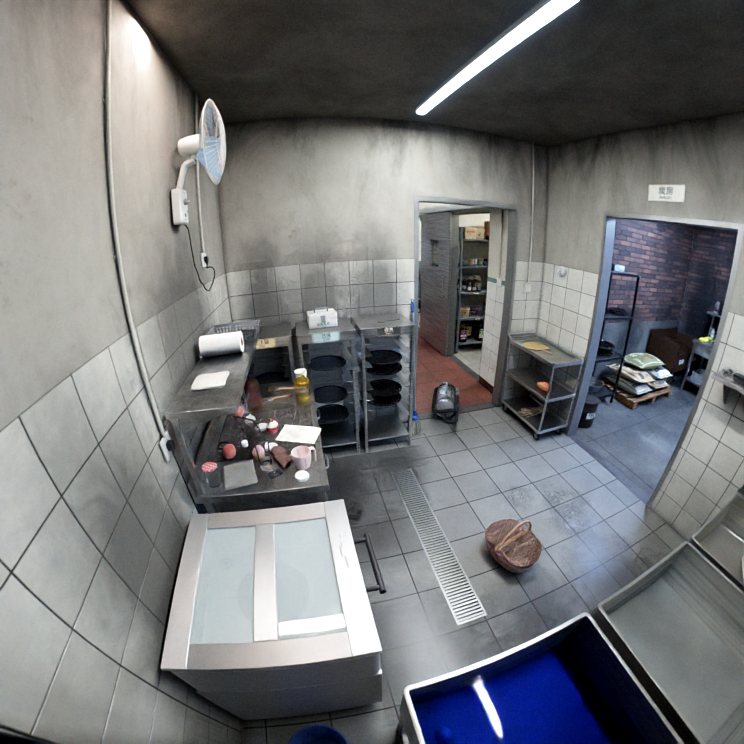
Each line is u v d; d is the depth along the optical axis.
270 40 0.965
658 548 1.570
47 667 0.283
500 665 0.687
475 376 4.283
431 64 1.254
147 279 1.021
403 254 2.659
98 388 0.684
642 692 0.447
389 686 1.115
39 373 0.461
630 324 3.041
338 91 1.605
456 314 5.096
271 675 0.644
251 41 0.947
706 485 1.448
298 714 0.900
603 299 2.383
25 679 0.237
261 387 2.193
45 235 0.465
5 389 0.365
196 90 1.289
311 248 2.474
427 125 2.242
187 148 1.115
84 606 0.432
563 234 2.625
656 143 1.446
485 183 2.544
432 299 5.137
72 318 0.583
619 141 1.729
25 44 0.279
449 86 1.424
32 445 0.419
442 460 2.743
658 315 3.748
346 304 2.722
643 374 3.277
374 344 2.881
